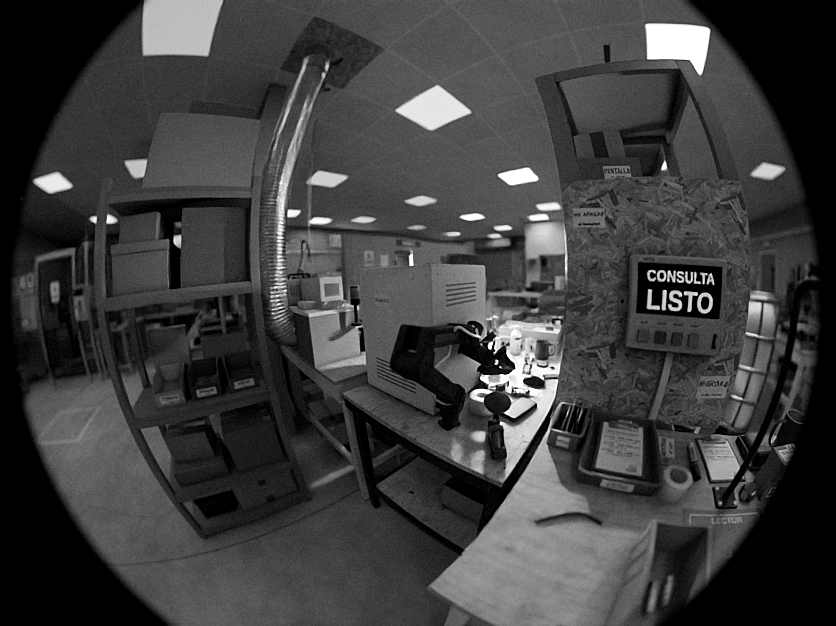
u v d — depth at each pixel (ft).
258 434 2.920
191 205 2.438
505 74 4.368
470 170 11.671
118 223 7.776
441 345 1.917
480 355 2.433
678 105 0.908
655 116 1.367
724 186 0.607
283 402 5.281
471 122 7.089
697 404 0.905
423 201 17.614
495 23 2.640
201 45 1.694
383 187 14.155
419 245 18.802
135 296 1.580
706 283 0.822
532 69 3.936
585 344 1.684
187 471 1.951
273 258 3.527
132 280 1.619
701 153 3.932
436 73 4.611
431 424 2.335
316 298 4.133
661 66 0.618
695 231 0.907
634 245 1.314
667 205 1.048
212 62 2.373
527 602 0.360
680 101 0.831
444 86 5.177
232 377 3.014
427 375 1.673
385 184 13.652
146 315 10.831
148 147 3.873
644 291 1.202
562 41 2.645
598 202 1.466
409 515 2.703
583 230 1.601
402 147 9.118
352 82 4.775
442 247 20.983
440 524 2.502
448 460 1.799
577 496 0.871
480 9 2.304
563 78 1.368
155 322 11.806
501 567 0.577
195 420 2.624
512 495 1.018
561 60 3.287
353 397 2.946
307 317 3.498
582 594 0.296
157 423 1.673
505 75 4.409
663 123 1.399
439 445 1.982
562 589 0.364
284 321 3.839
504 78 4.543
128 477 1.755
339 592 1.552
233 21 1.558
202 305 16.097
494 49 3.480
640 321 1.242
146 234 1.716
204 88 3.049
